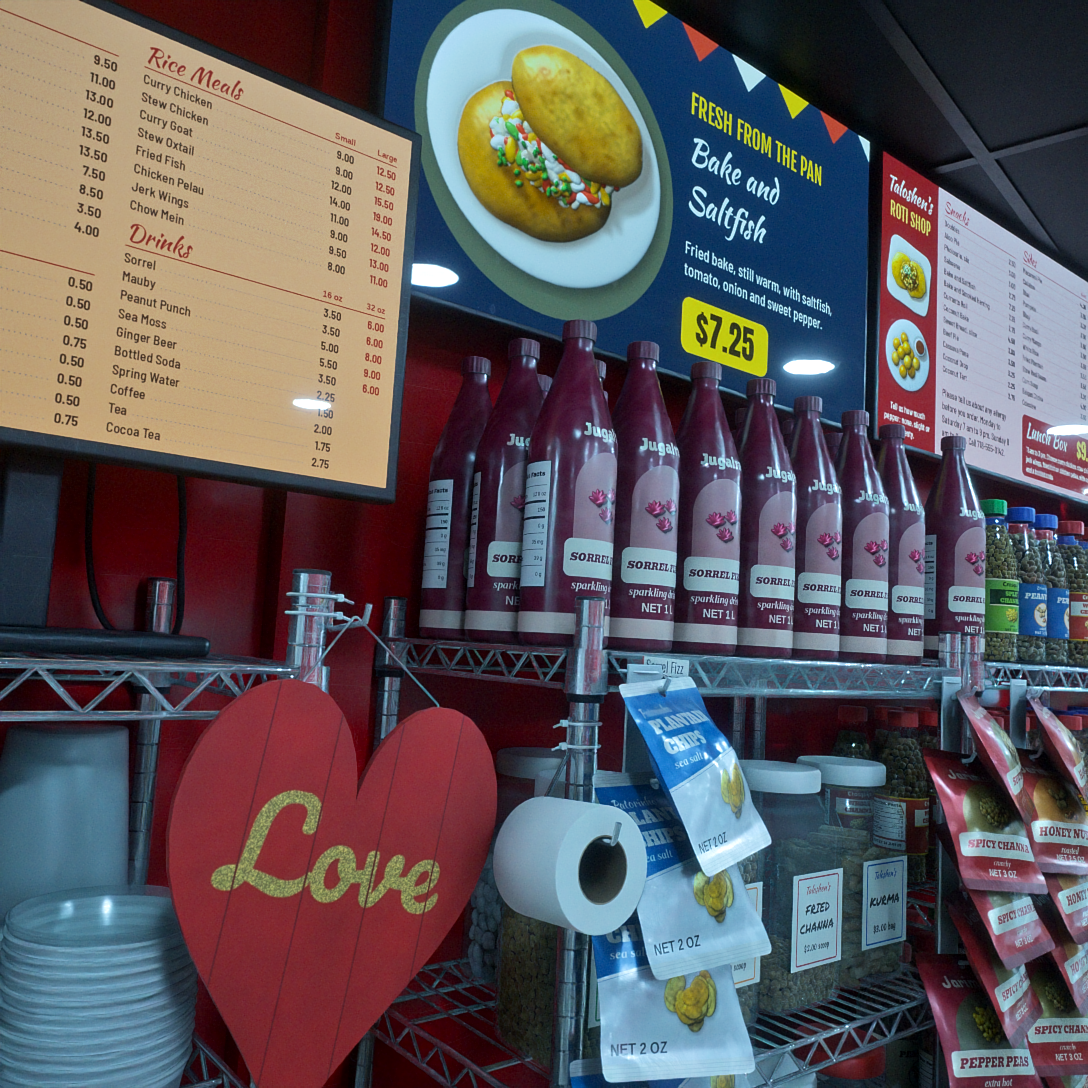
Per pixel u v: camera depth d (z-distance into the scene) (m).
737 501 0.951
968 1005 0.995
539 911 0.628
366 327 0.787
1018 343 1.859
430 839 0.638
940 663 1.140
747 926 0.731
